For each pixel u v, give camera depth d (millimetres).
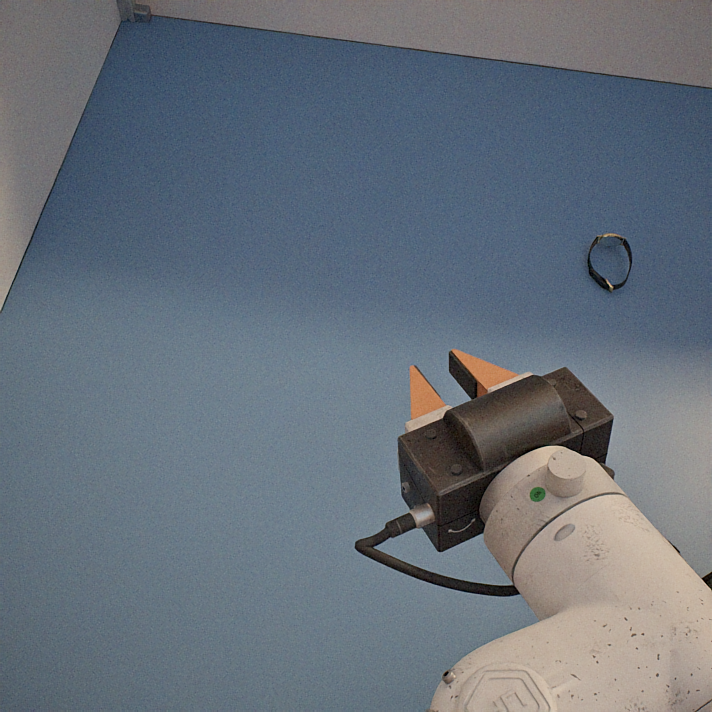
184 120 1158
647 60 1179
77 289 1031
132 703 817
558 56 1197
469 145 1146
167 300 1026
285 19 1219
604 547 411
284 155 1133
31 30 985
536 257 1063
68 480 919
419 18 1180
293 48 1224
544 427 466
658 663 371
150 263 1050
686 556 892
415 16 1179
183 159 1127
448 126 1161
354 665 836
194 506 908
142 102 1172
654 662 371
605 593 398
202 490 916
